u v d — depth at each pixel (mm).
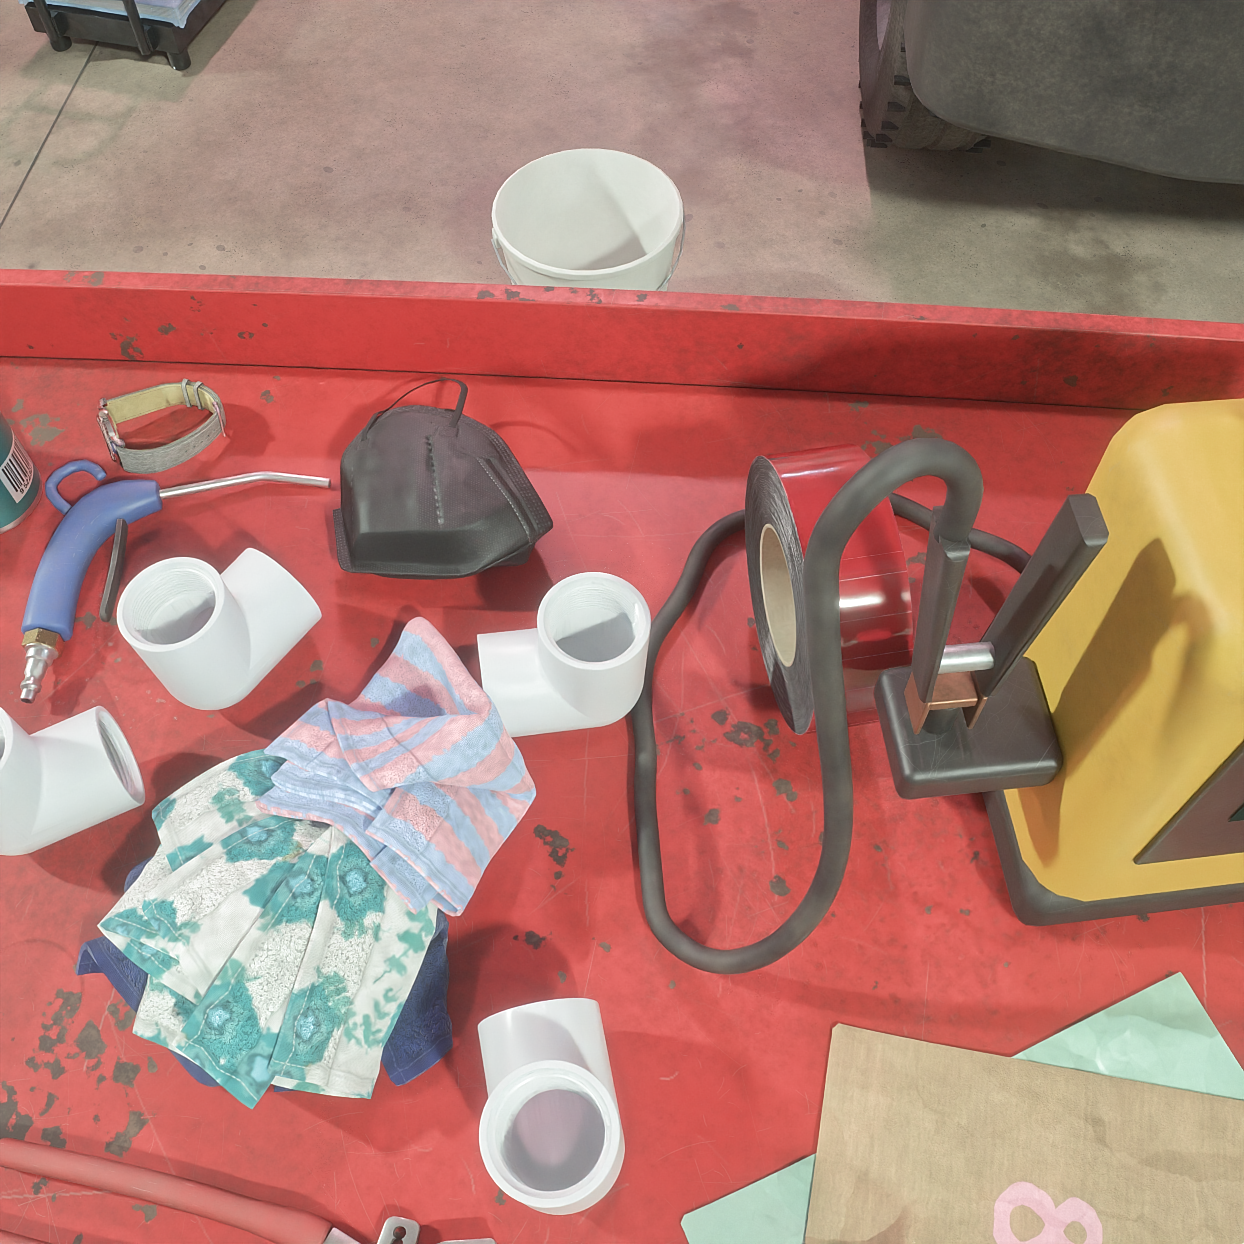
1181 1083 589
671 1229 561
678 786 678
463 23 2584
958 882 646
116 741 675
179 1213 565
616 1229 561
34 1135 584
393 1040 600
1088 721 520
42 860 658
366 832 596
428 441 740
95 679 717
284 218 2264
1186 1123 578
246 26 2595
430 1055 595
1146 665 462
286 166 2344
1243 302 2126
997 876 648
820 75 2473
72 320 821
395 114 2422
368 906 587
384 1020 589
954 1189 565
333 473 795
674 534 766
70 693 712
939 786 549
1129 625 473
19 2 2478
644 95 2443
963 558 426
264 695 710
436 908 607
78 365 849
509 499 725
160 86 2489
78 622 738
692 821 667
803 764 683
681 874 651
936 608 457
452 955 630
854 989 618
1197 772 476
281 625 684
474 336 808
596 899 644
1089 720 519
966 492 400
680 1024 610
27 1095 594
